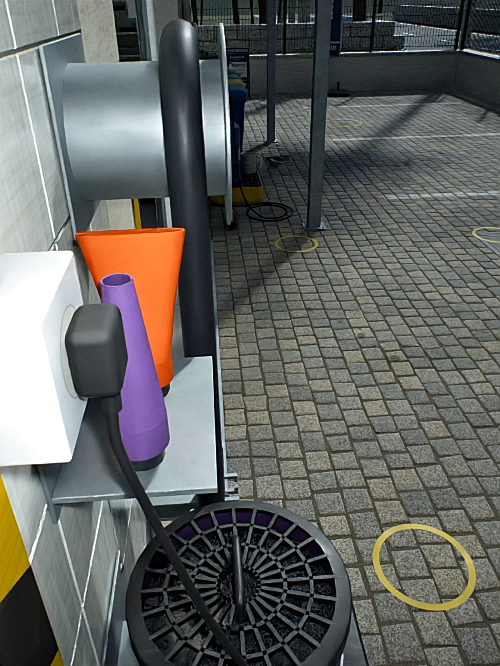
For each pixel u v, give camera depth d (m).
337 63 10.898
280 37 12.373
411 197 5.356
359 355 3.040
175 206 0.537
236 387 2.809
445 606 1.789
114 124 0.529
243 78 10.357
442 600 1.813
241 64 10.284
